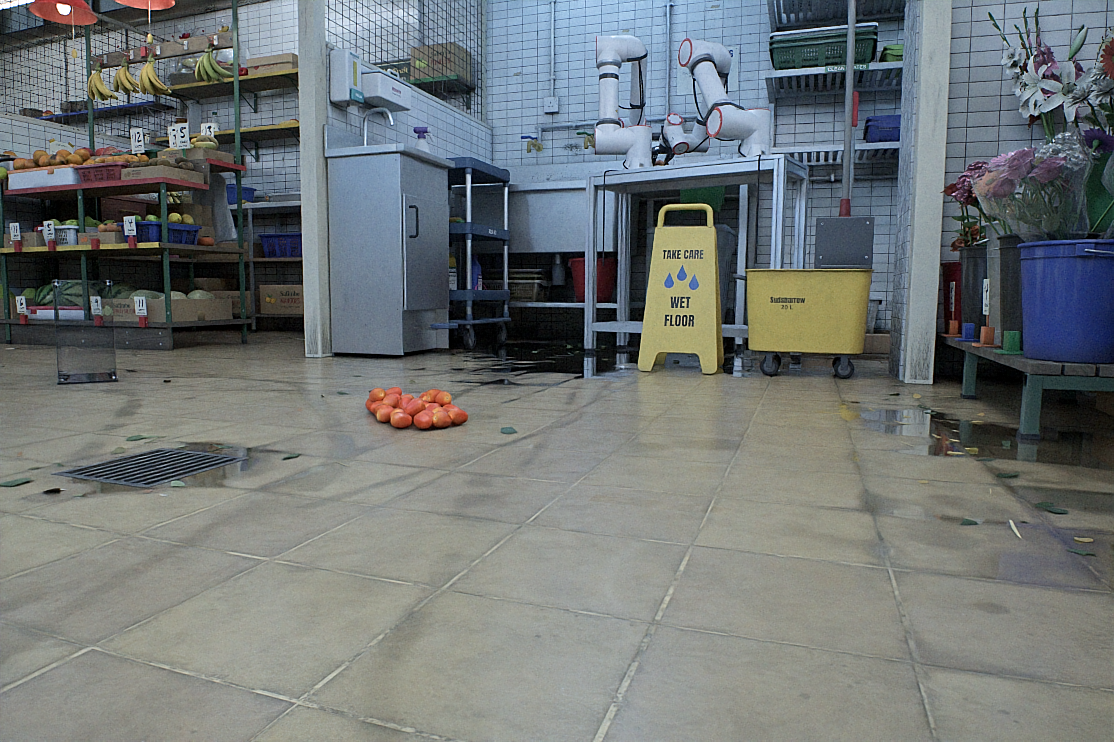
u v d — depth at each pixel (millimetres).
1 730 430
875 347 3354
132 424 1458
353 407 1701
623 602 635
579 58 4192
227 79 4692
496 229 3562
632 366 2708
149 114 5344
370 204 2889
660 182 3326
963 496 971
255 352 3226
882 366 2775
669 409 1704
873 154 3626
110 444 1264
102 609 605
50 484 996
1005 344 1565
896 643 557
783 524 852
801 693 487
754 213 3896
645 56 3218
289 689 488
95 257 4092
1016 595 645
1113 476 1077
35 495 940
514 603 631
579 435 1385
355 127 3109
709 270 2488
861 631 578
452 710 466
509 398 1865
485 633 574
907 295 2272
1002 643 555
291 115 4910
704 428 1465
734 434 1403
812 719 457
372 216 2892
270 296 4748
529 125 4338
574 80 4216
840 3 3484
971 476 1079
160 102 5296
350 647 548
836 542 790
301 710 463
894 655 538
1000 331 1832
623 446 1288
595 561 732
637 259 4199
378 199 2874
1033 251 1393
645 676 510
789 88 3751
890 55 3349
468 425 1481
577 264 3793
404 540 790
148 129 4971
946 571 704
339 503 926
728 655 540
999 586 666
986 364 2432
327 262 2990
